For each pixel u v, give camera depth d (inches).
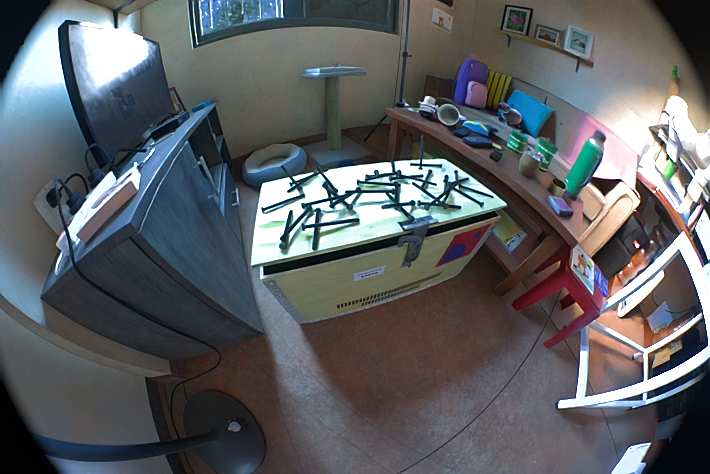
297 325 22.53
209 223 16.03
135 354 8.73
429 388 16.86
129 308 6.33
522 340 18.85
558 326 18.56
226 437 10.05
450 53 47.53
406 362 19.42
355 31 33.77
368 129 61.60
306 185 18.86
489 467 6.86
